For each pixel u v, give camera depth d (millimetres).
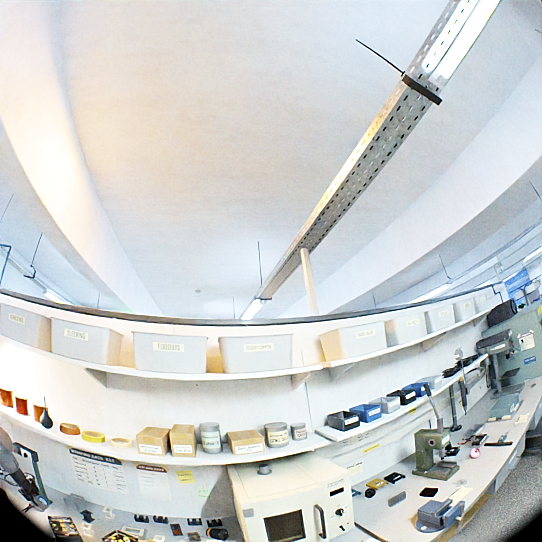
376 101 1342
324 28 920
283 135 1550
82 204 1415
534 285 4098
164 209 2046
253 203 2154
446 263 4775
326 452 828
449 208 1927
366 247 3202
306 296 4930
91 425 558
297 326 1201
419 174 2012
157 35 813
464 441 715
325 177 1962
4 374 414
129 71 938
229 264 3211
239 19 842
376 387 1103
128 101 1099
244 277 3682
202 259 2999
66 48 637
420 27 848
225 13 800
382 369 1177
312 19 873
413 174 2007
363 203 2342
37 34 372
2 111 383
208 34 885
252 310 2771
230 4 760
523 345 1095
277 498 400
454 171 1855
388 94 1291
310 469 586
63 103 865
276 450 659
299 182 1984
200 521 410
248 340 849
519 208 2906
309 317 1250
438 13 736
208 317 6036
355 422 801
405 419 1013
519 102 1039
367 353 971
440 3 673
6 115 419
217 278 3613
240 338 844
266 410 900
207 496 549
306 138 1592
